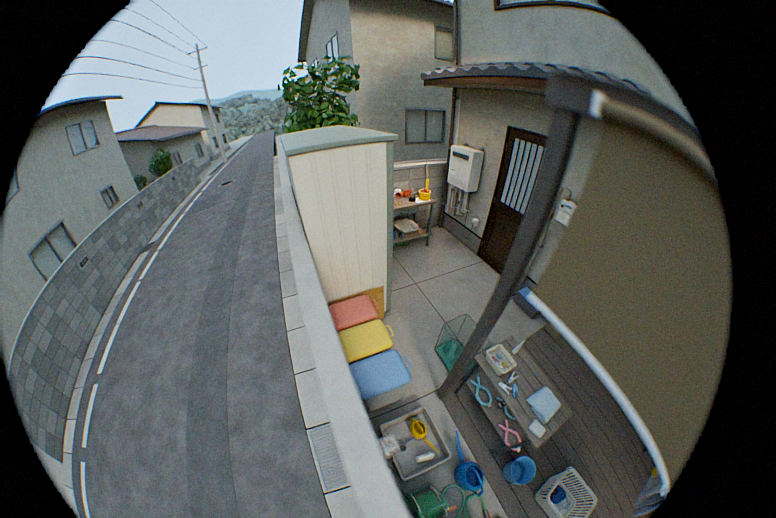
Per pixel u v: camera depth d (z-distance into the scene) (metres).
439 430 1.677
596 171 0.362
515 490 1.173
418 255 3.482
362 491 0.564
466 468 1.266
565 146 0.437
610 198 0.351
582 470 1.091
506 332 2.330
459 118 2.666
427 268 3.241
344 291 2.176
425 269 3.227
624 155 0.272
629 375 0.358
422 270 3.215
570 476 1.098
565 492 1.010
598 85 0.245
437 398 1.894
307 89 2.992
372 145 1.353
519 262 0.763
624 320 0.376
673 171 0.163
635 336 0.343
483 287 2.883
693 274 0.168
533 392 1.192
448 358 2.171
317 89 3.048
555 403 1.061
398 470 1.366
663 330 0.260
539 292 0.669
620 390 0.384
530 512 0.996
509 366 1.344
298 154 1.236
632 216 0.307
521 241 0.725
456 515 1.136
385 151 1.410
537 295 0.681
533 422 1.036
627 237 0.334
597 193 0.382
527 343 2.179
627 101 0.198
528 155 1.951
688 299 0.186
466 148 2.649
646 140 0.200
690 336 0.177
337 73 3.003
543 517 0.924
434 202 3.093
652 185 0.231
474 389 1.661
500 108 1.986
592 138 1.192
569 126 0.394
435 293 2.868
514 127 1.938
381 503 0.531
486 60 1.760
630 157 0.259
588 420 1.405
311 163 1.302
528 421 1.064
